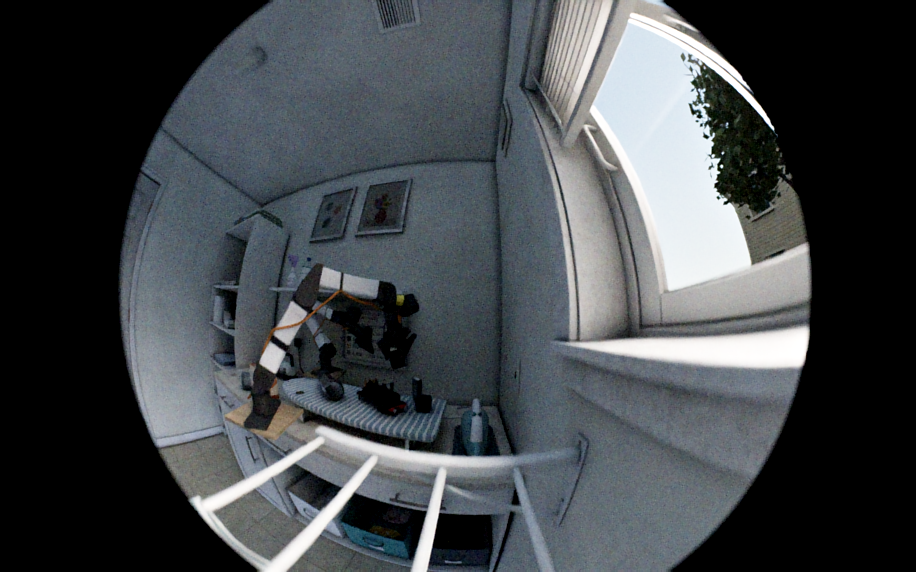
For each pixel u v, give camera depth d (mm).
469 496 165
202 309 610
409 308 631
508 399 680
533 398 404
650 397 90
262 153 681
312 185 1228
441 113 794
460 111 783
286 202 1224
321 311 840
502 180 915
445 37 346
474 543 421
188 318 437
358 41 278
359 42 285
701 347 65
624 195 232
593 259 257
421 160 1168
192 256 477
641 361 96
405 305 624
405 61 452
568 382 235
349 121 742
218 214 703
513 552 204
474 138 981
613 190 256
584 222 268
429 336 979
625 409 115
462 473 169
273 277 1005
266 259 923
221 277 814
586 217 270
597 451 142
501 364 911
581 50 110
